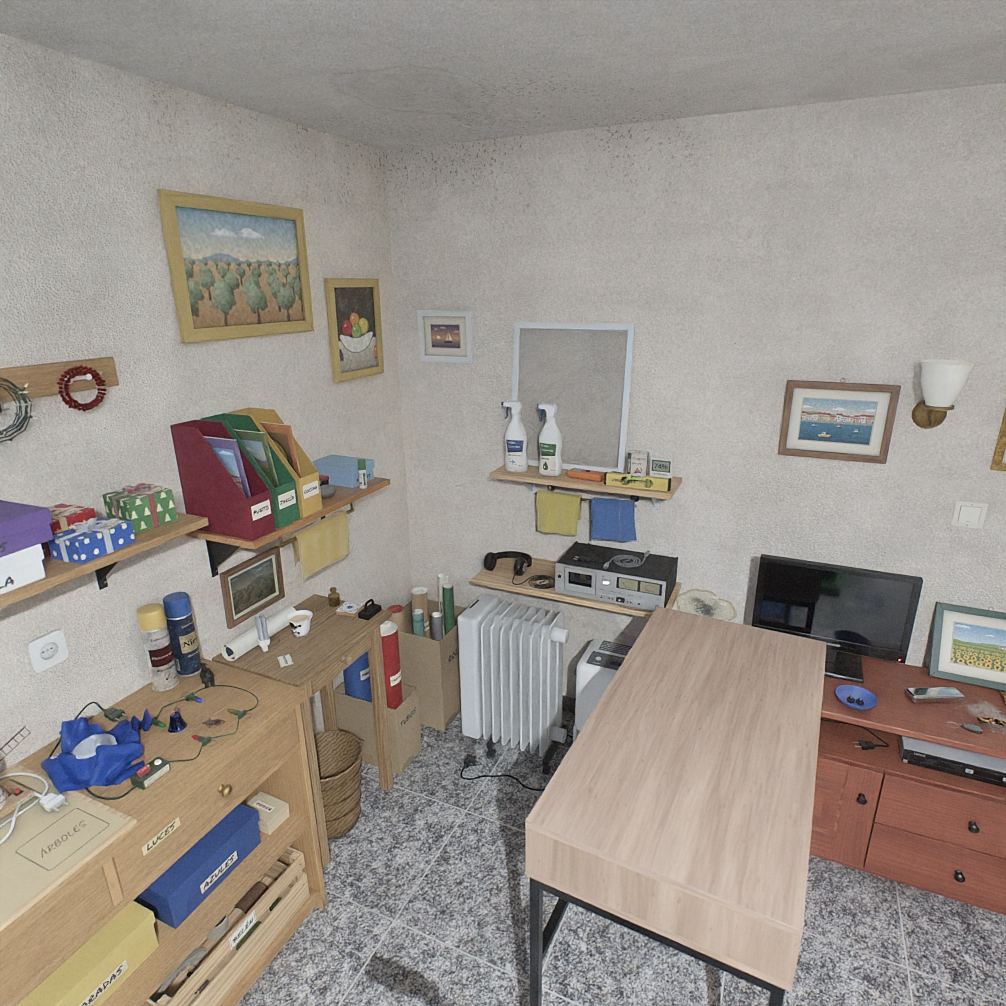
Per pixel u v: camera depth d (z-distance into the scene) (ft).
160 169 5.327
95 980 4.415
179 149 5.460
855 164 6.065
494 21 4.095
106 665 5.441
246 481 5.582
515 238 7.624
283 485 5.938
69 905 3.942
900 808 6.239
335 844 7.177
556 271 7.540
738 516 7.516
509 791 7.903
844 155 6.079
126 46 4.454
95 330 5.005
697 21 4.127
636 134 6.758
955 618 6.774
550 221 7.396
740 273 6.744
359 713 8.165
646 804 4.140
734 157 6.454
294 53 4.620
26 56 4.353
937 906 6.396
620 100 5.887
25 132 4.404
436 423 8.856
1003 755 5.676
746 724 4.880
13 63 4.290
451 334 8.310
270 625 6.705
